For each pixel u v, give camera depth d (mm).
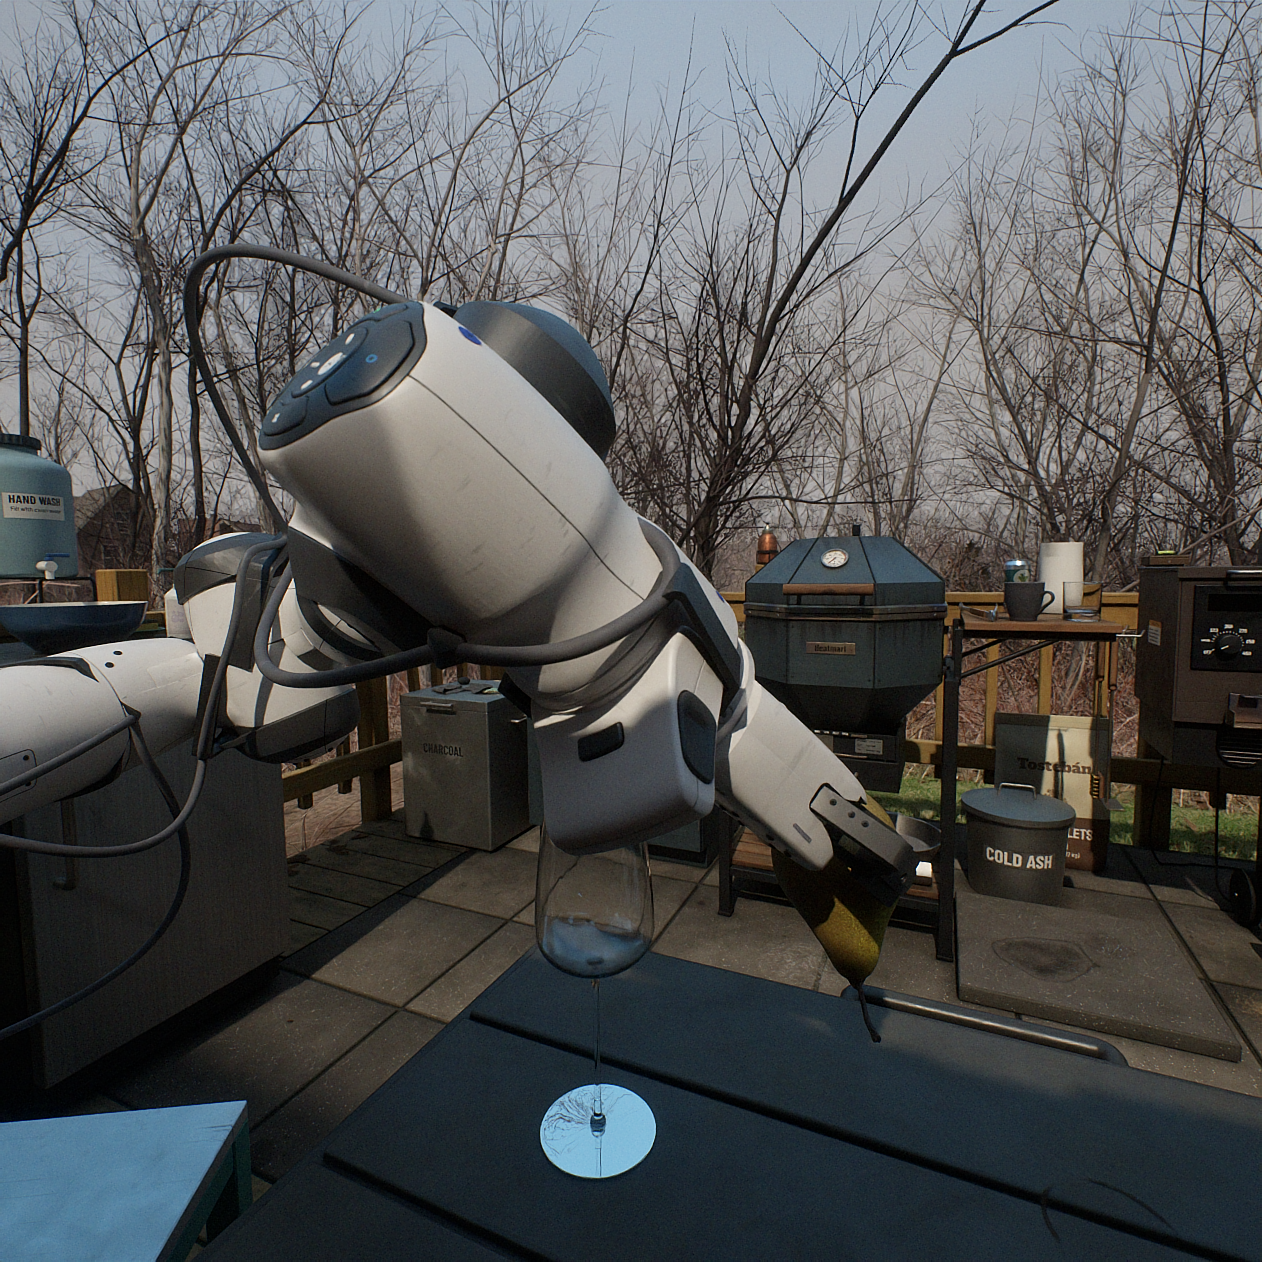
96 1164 558
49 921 1193
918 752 2691
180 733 590
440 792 2491
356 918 1982
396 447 195
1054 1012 1489
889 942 1821
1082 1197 396
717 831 2374
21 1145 577
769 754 289
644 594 246
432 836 2523
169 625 1576
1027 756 2277
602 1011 569
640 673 250
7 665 515
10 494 1368
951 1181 407
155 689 565
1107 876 2192
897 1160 422
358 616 264
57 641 1298
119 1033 1300
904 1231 377
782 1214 388
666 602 239
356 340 213
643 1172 416
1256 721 1575
